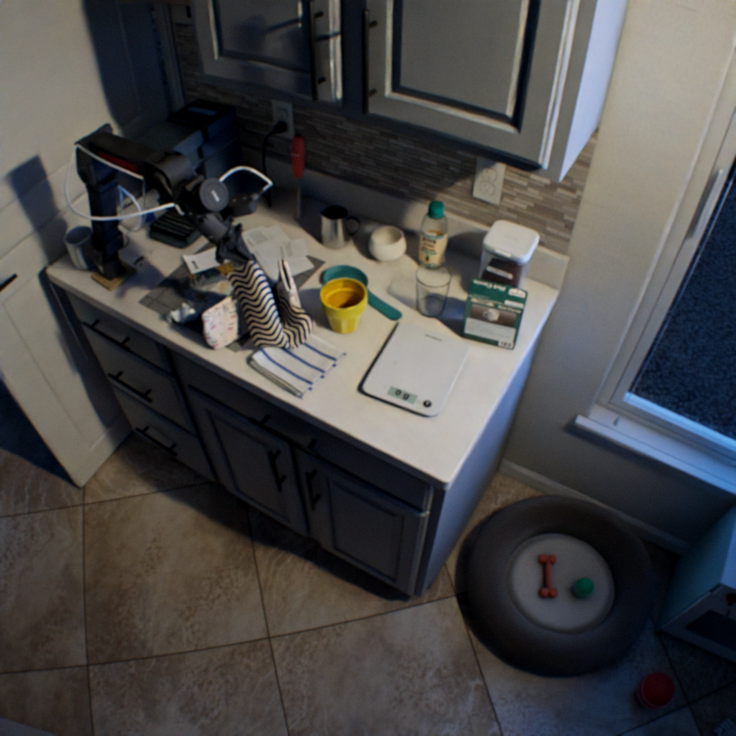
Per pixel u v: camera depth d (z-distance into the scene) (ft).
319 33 3.190
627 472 5.983
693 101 3.290
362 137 4.898
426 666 5.669
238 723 5.245
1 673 5.344
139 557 6.371
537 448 6.525
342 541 5.599
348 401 4.121
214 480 6.509
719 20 2.857
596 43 2.677
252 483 5.819
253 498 6.135
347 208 5.496
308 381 4.168
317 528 5.919
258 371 4.280
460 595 6.170
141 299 4.760
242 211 3.653
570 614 5.741
